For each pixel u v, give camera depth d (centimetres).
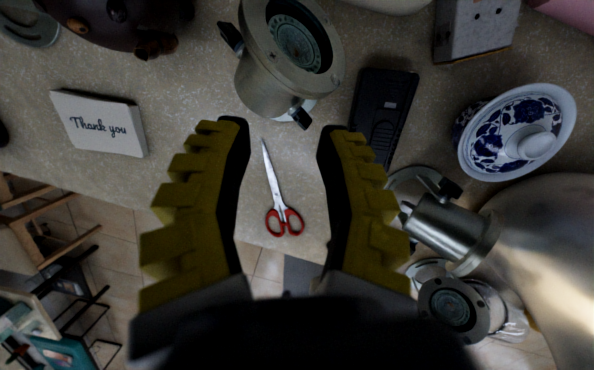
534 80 22.7
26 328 166.5
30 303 143.8
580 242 19.5
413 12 19.6
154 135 29.5
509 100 18.3
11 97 28.2
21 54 25.4
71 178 34.6
